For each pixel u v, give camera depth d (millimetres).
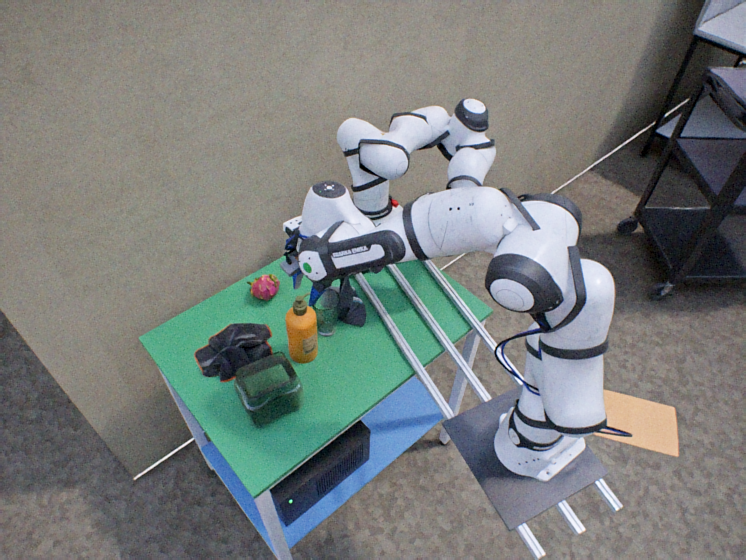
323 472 1745
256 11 1338
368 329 1559
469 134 1601
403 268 1726
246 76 1430
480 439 1308
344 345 1519
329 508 1870
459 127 1612
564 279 805
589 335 857
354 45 1621
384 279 1692
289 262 1166
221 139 1494
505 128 2550
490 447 1294
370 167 1511
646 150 3716
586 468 1262
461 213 826
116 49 1164
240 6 1302
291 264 1175
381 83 1798
